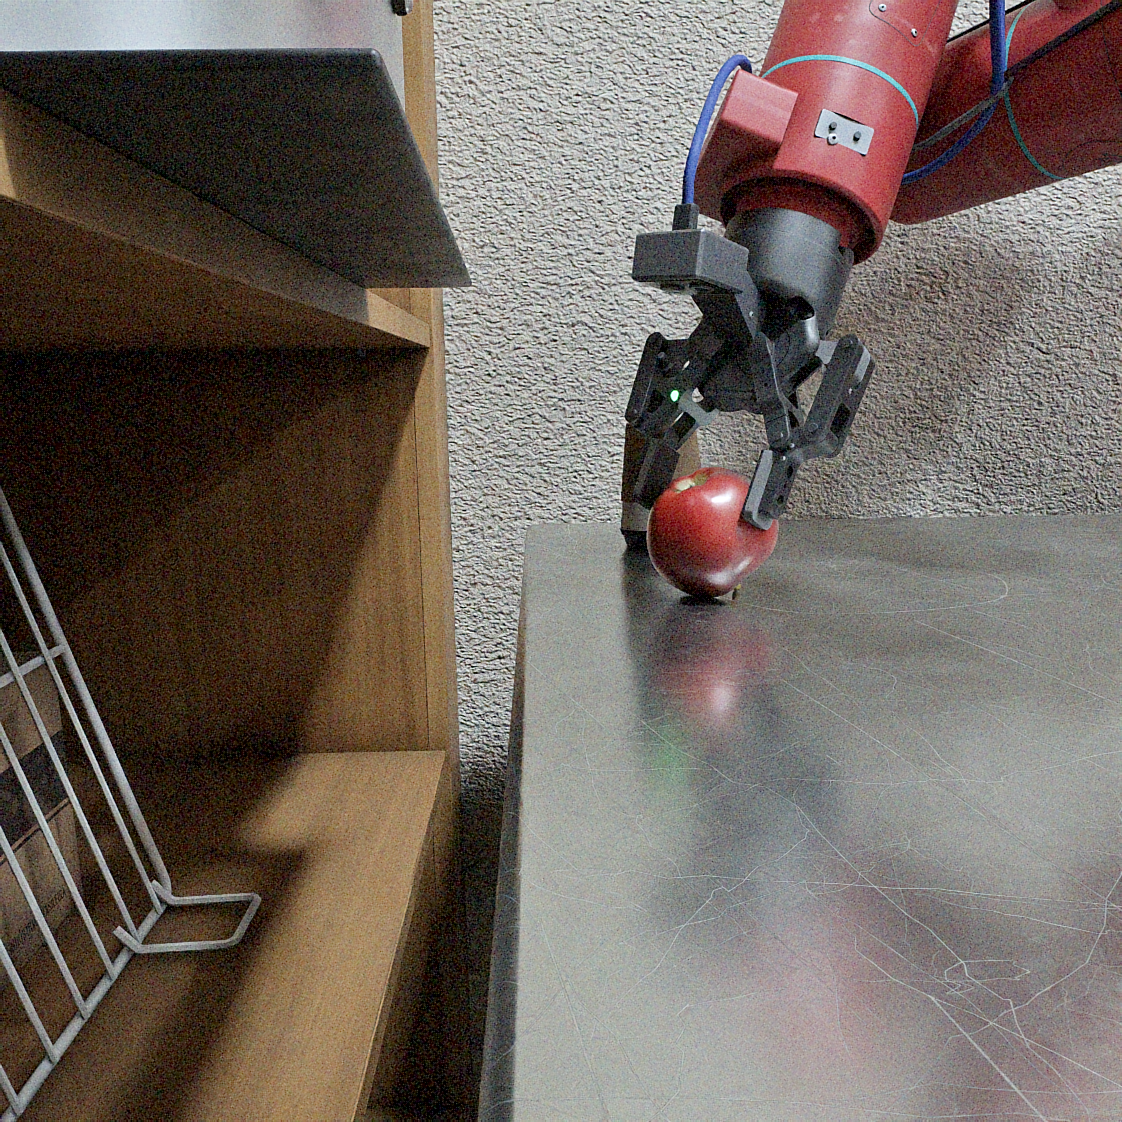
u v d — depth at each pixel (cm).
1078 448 90.9
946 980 18.3
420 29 73.3
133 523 80.2
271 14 27.2
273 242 31.9
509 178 84.8
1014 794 26.5
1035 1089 15.4
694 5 82.4
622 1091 15.6
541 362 88.1
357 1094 43.4
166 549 80.7
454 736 89.8
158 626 82.0
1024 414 90.2
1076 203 86.5
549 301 87.0
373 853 66.1
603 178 85.0
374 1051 47.3
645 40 82.9
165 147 19.9
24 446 78.7
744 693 35.6
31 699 51.5
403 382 78.5
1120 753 29.3
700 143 46.1
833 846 23.7
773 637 43.4
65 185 17.7
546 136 84.2
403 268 41.0
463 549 91.3
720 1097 15.4
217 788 77.3
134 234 20.8
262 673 83.1
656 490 53.2
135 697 83.2
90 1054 46.1
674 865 22.9
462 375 88.1
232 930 56.8
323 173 22.6
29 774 54.3
